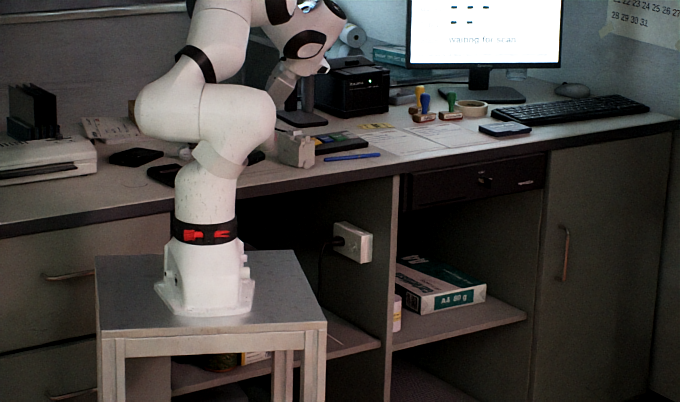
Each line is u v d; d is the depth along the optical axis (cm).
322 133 356.6
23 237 285.4
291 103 371.8
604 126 373.0
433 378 414.0
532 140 356.6
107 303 261.8
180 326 252.4
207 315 257.1
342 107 370.3
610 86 410.0
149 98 258.3
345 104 369.3
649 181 385.0
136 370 308.5
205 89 258.3
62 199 297.2
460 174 345.8
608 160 374.0
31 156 305.4
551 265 372.2
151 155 326.1
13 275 286.3
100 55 495.3
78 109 495.9
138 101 259.4
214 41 262.8
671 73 390.2
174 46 510.7
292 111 372.7
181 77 259.6
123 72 502.0
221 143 257.7
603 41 409.8
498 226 382.6
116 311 258.2
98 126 351.8
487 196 352.6
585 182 371.3
